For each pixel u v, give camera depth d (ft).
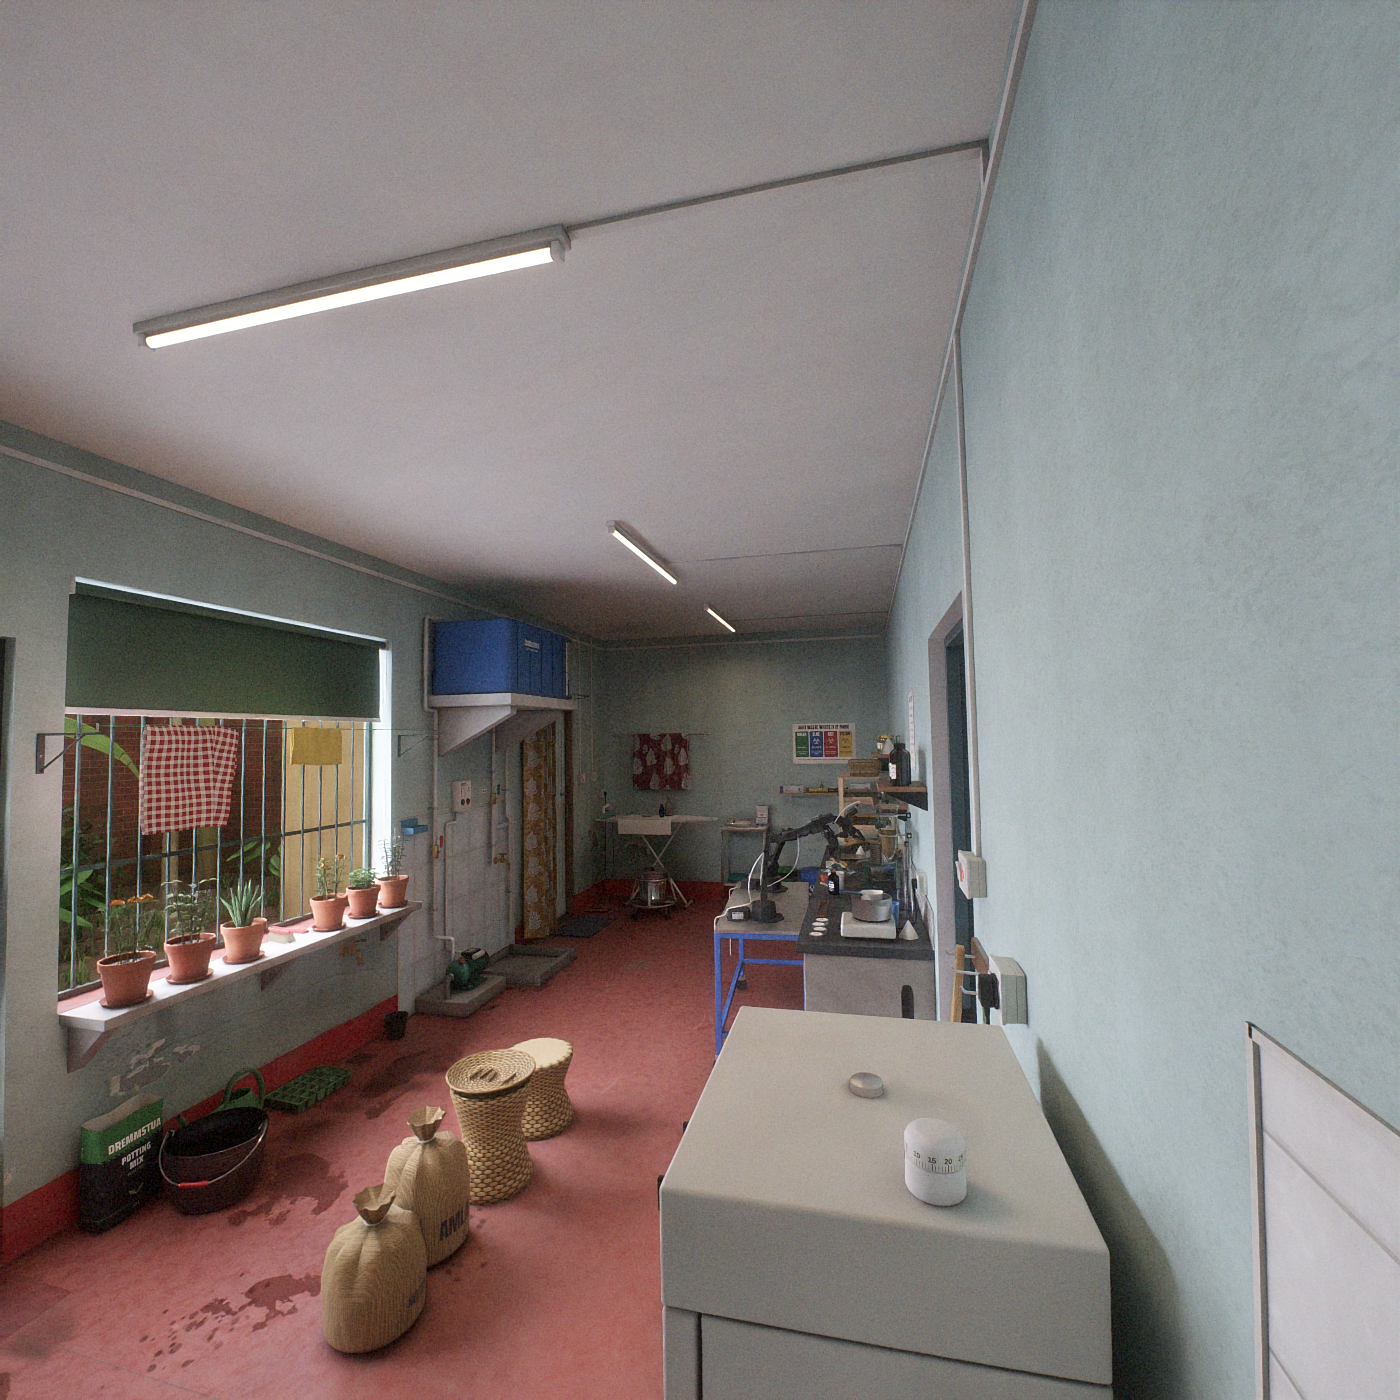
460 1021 12.912
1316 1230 1.282
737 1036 3.478
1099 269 2.282
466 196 4.281
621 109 3.698
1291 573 1.327
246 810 28.133
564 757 21.098
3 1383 5.441
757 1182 2.319
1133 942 2.180
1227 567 1.561
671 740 22.700
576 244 4.731
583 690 22.075
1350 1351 1.184
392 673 13.026
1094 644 2.475
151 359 5.995
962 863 5.061
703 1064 11.071
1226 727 1.587
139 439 7.564
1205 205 1.585
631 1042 11.925
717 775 22.637
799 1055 3.255
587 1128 9.269
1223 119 1.488
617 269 4.997
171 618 8.981
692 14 3.200
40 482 7.351
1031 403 3.225
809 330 5.799
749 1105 2.816
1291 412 1.306
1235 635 1.537
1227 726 1.583
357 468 8.543
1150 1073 2.062
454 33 3.262
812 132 3.862
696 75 3.509
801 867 21.816
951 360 5.630
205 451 7.928
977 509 4.747
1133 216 1.990
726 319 5.628
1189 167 1.649
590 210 4.423
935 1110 2.747
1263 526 1.414
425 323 5.597
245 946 9.115
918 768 10.371
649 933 18.659
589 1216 7.523
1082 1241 2.004
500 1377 5.569
